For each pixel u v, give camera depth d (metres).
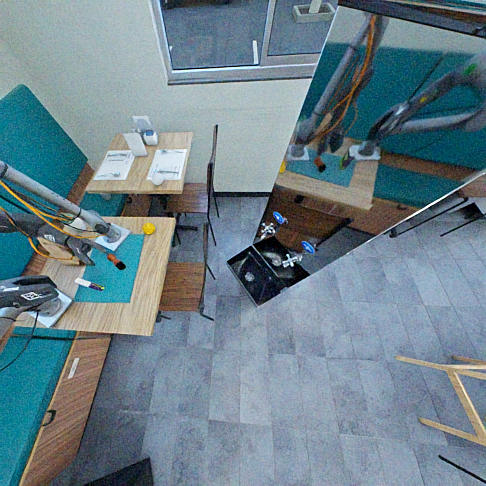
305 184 0.353
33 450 0.731
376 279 1.372
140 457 1.010
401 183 0.223
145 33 0.837
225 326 1.289
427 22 0.153
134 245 0.731
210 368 1.179
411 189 0.218
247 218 1.703
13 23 0.834
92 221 0.602
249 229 1.646
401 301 1.291
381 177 0.238
